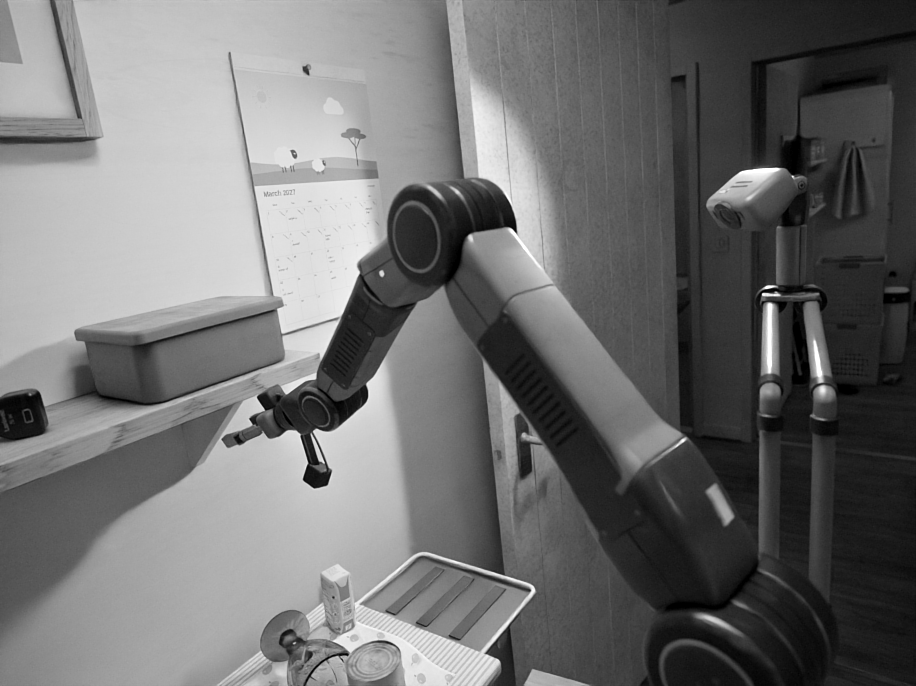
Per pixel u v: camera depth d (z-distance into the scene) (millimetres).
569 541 1582
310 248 1108
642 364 1794
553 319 448
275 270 1048
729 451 3519
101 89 817
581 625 1662
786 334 4036
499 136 1256
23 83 734
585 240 1520
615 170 1596
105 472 845
